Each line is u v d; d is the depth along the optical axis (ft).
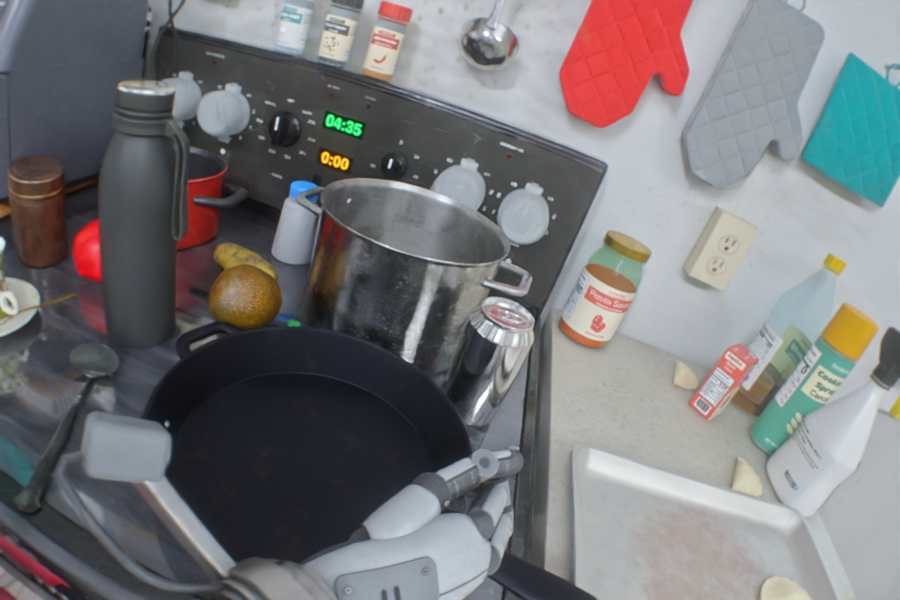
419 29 2.121
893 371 1.428
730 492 1.557
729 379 2.008
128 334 1.303
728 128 1.941
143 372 1.276
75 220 1.792
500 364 1.422
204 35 2.054
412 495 0.628
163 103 1.050
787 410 1.926
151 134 1.062
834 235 2.166
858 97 1.746
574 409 1.855
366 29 2.156
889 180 1.871
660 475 1.554
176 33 1.897
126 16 1.755
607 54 1.908
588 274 2.225
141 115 1.022
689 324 2.560
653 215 2.332
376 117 2.109
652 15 1.791
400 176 2.193
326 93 2.092
